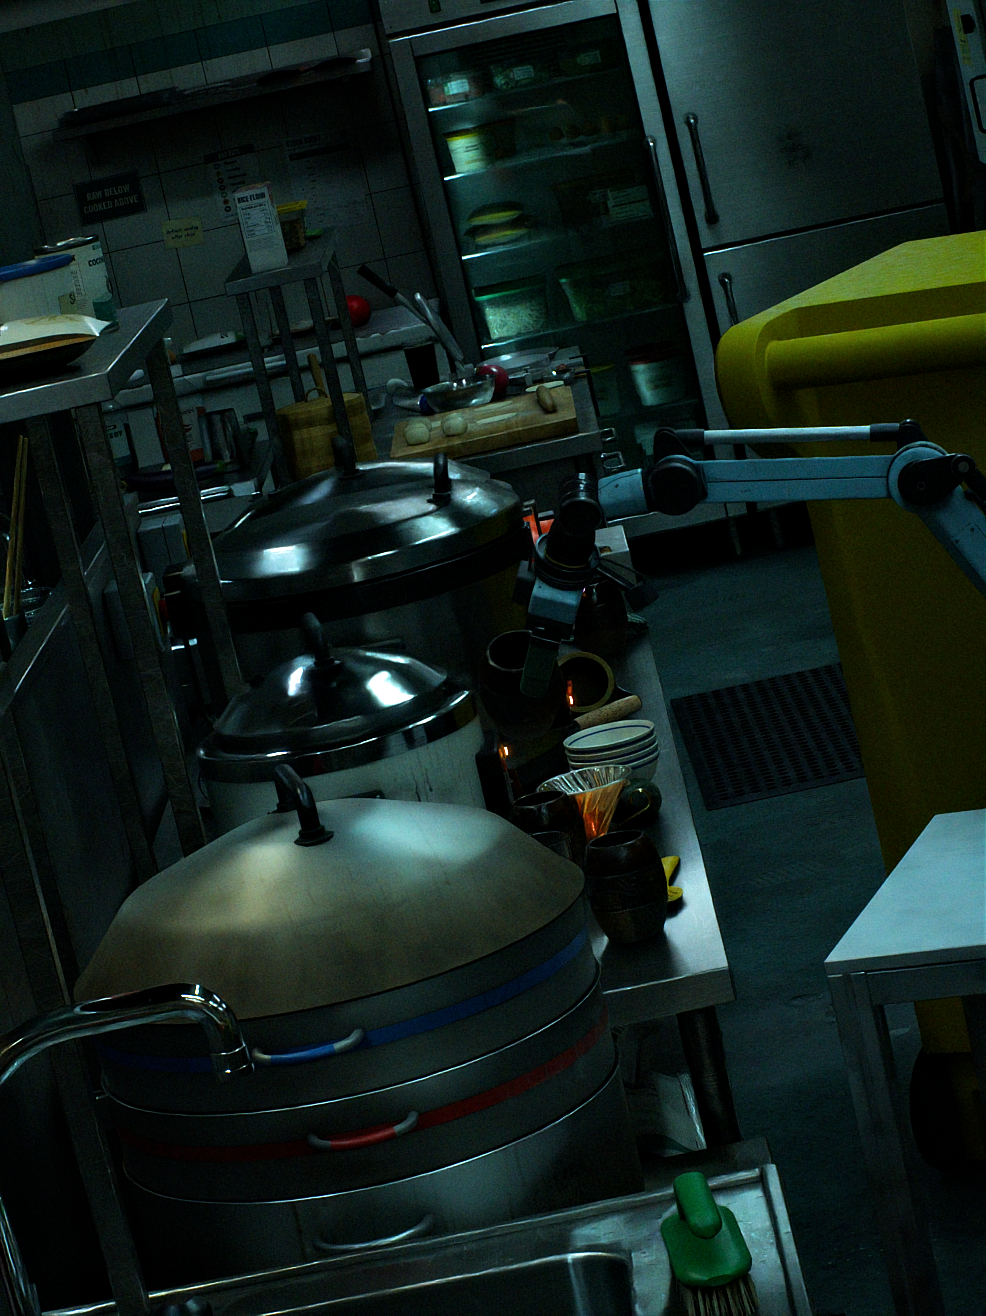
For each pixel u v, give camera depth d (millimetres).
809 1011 6203
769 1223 2890
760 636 9320
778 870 7120
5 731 3745
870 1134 3683
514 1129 3212
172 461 4414
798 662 8921
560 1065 3249
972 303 4843
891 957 3625
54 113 10851
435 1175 3181
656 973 3811
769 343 4902
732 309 10173
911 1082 5233
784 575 10045
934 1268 3733
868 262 5266
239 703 4251
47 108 10848
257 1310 2947
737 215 10176
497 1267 2927
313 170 10886
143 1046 3222
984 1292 4831
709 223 10176
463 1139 3187
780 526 10441
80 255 4076
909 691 5069
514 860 3288
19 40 10807
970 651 5002
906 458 3688
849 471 3736
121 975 3260
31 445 4410
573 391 8146
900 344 4780
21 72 10826
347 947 3163
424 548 4565
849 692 5094
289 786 3305
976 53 7920
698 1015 3817
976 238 5260
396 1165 3174
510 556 4668
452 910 3201
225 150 10873
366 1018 3147
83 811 4459
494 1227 3001
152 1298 3012
